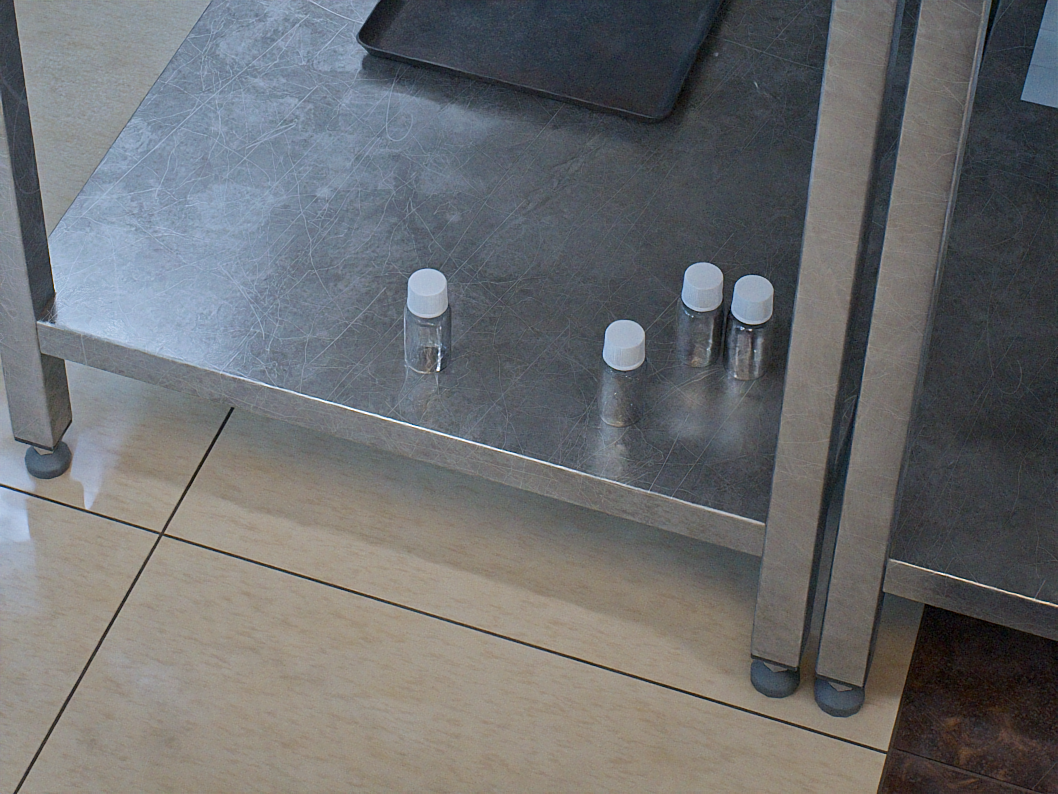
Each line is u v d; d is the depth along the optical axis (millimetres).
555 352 1963
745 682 1955
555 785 1884
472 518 2086
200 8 2626
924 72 1515
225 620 2007
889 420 1709
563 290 2017
